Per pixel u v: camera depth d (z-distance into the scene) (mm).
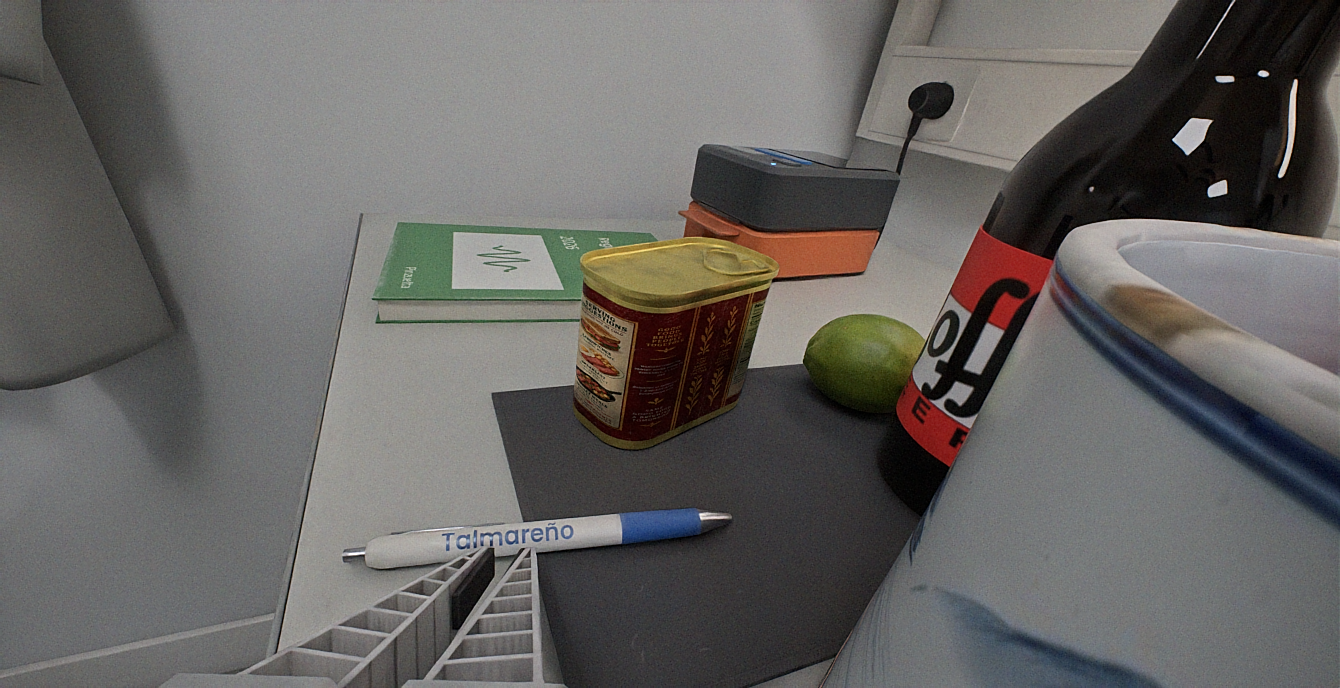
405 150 554
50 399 560
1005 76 502
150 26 441
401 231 442
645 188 669
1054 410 61
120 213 473
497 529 187
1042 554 58
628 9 558
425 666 119
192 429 629
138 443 616
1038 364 68
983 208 583
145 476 639
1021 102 491
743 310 247
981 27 568
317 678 83
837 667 122
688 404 255
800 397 313
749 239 467
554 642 165
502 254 423
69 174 418
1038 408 65
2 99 377
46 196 408
